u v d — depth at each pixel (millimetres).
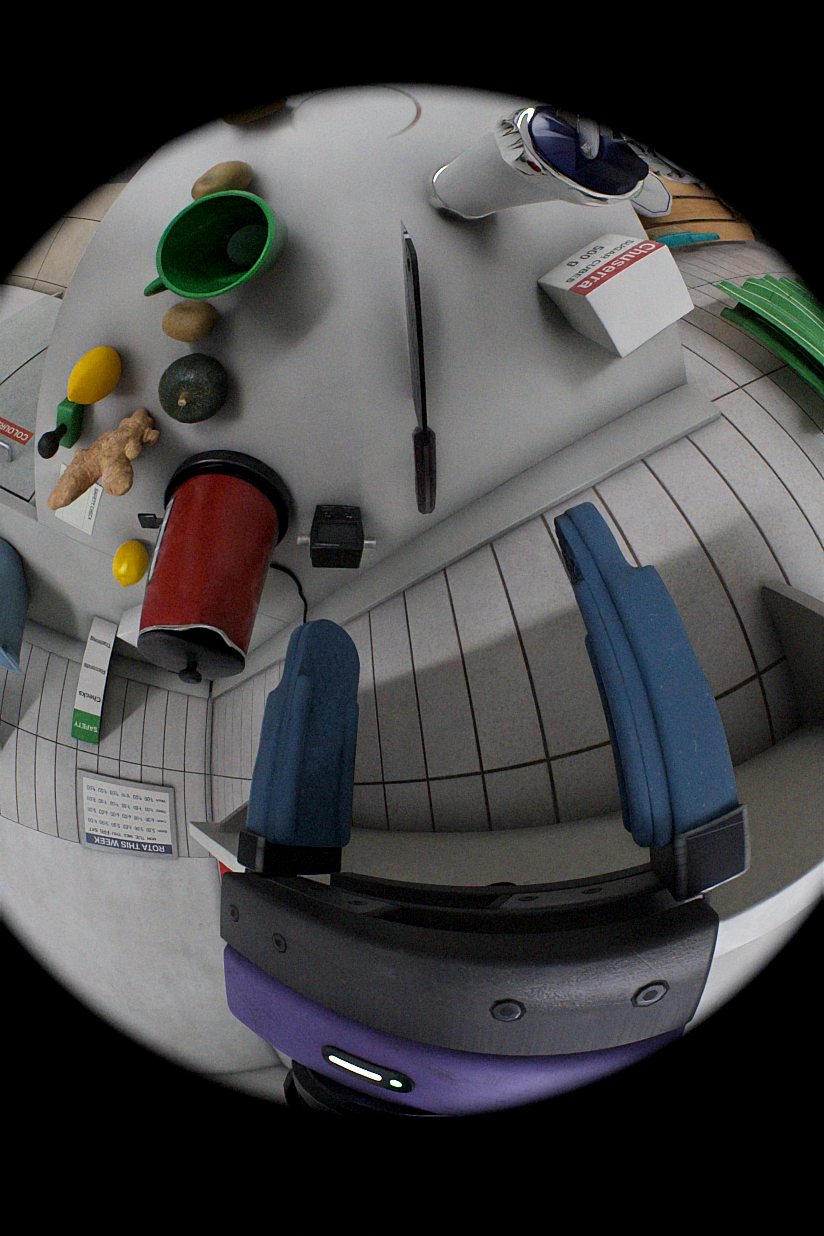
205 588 244
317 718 89
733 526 191
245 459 306
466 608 398
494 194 59
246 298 163
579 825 204
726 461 199
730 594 186
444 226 127
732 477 193
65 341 99
